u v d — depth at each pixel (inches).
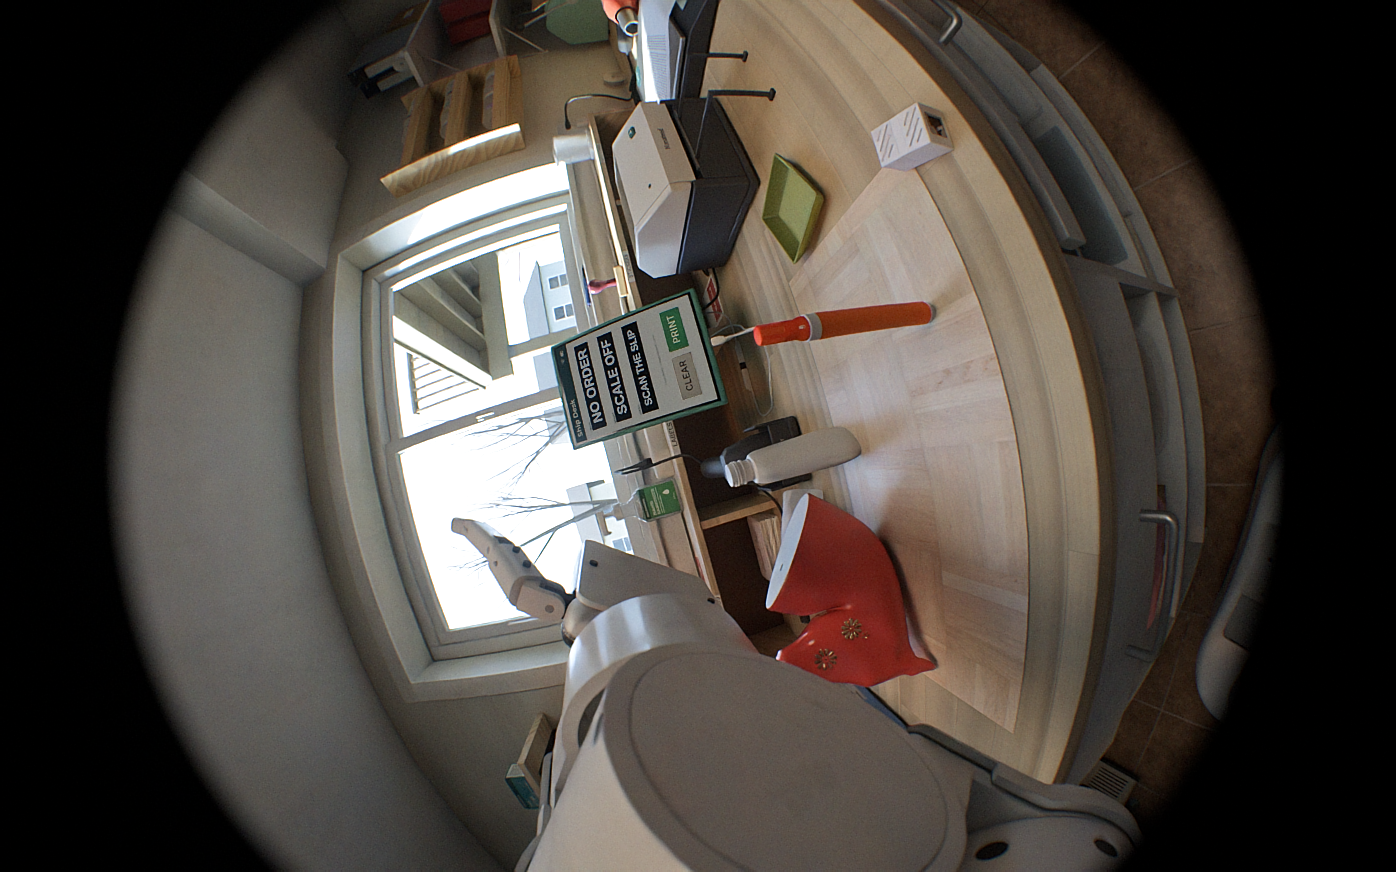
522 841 28.15
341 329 28.44
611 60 32.18
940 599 10.30
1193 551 10.56
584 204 30.97
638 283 30.61
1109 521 4.60
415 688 27.25
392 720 26.89
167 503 8.17
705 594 7.81
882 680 10.54
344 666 23.95
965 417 8.02
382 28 19.42
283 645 17.18
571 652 4.47
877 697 15.83
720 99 13.79
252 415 19.09
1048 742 5.23
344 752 18.08
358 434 30.62
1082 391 4.54
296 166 16.79
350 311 30.07
